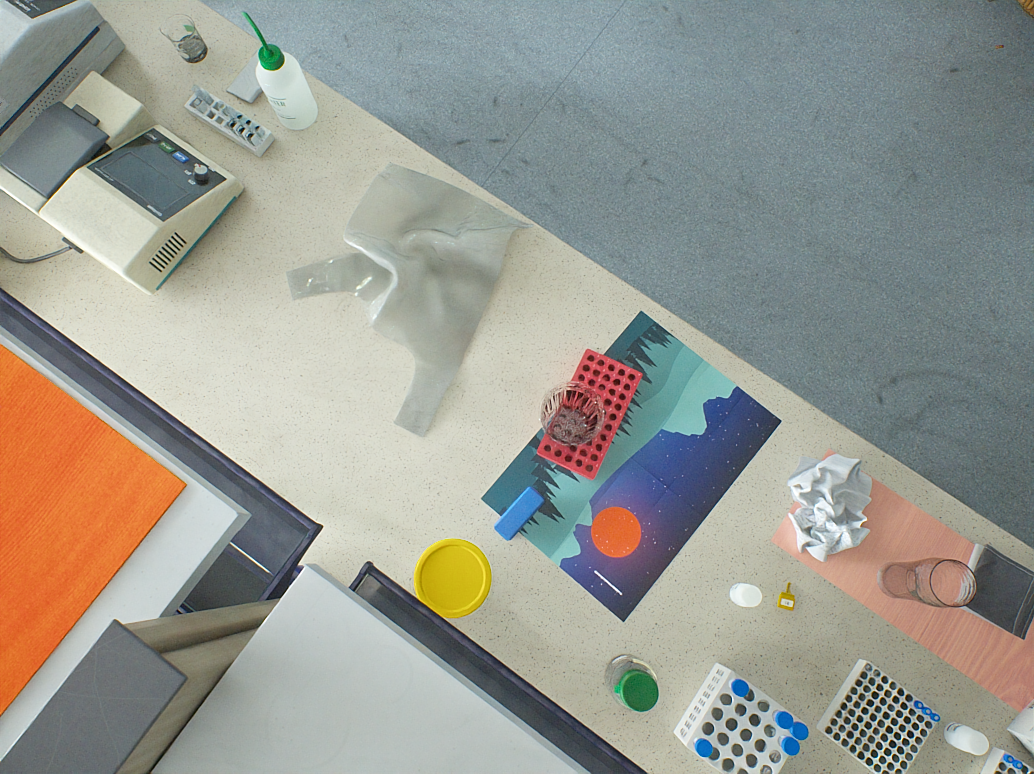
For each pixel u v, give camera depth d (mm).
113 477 662
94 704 545
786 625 1258
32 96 1370
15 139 1392
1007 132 2430
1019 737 1197
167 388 1347
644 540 1287
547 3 2537
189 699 595
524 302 1377
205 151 1442
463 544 1147
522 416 1333
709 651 1250
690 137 2433
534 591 1271
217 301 1380
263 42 1259
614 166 2413
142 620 639
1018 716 1223
